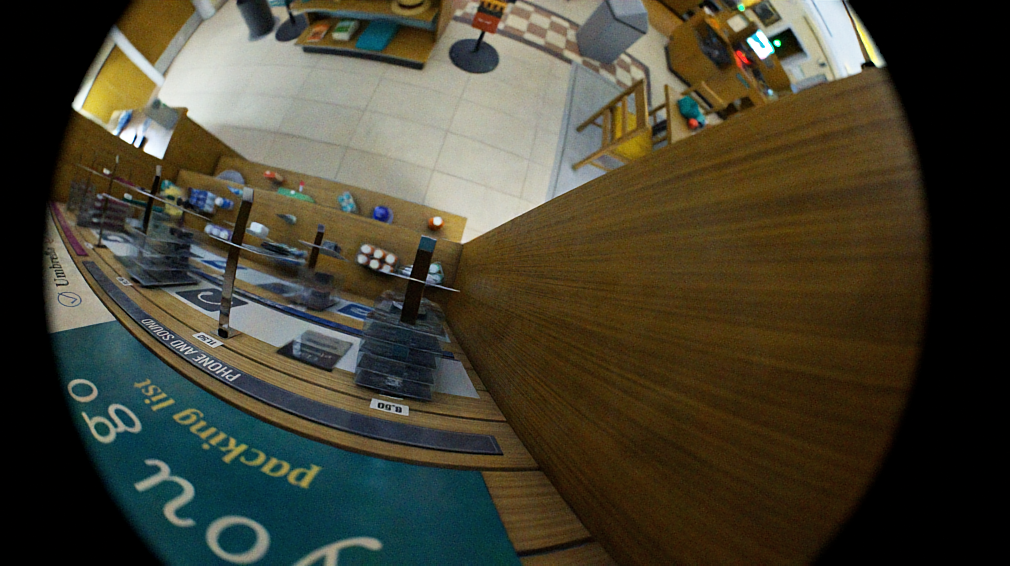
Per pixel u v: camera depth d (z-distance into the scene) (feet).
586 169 6.695
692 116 4.501
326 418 0.608
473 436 0.775
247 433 0.372
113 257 0.492
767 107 0.259
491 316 1.528
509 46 6.263
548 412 0.738
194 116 3.884
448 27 5.825
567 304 0.832
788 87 5.365
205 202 2.193
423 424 0.784
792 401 0.170
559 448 0.625
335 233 2.919
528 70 6.380
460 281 2.814
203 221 2.373
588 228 0.827
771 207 0.272
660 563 0.200
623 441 0.445
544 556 0.312
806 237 0.205
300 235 2.803
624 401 0.490
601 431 0.516
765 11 4.911
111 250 0.511
